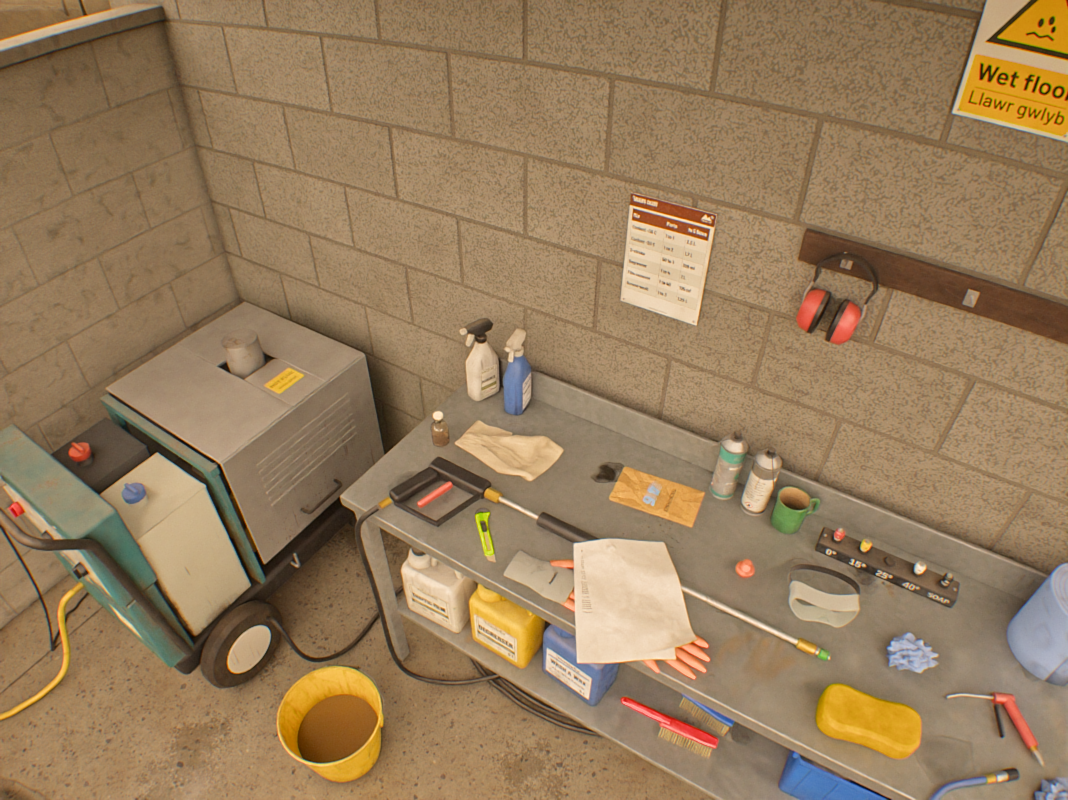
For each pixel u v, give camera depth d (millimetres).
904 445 1536
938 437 1474
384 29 1683
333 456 2318
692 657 1407
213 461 2665
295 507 2237
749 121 1330
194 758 2043
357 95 1859
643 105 1434
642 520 1709
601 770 2037
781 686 1363
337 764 1837
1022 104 1042
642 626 1457
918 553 1596
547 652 1880
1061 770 1184
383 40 1709
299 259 2457
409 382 2505
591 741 2109
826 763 1257
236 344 2156
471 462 1867
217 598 2114
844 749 1255
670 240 1580
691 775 1743
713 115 1364
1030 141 1068
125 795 1939
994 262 1211
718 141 1389
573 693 1919
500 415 2012
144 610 1831
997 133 1092
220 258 2709
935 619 1468
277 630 2283
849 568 1584
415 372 2449
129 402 2086
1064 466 1337
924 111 1140
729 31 1251
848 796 1546
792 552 1625
